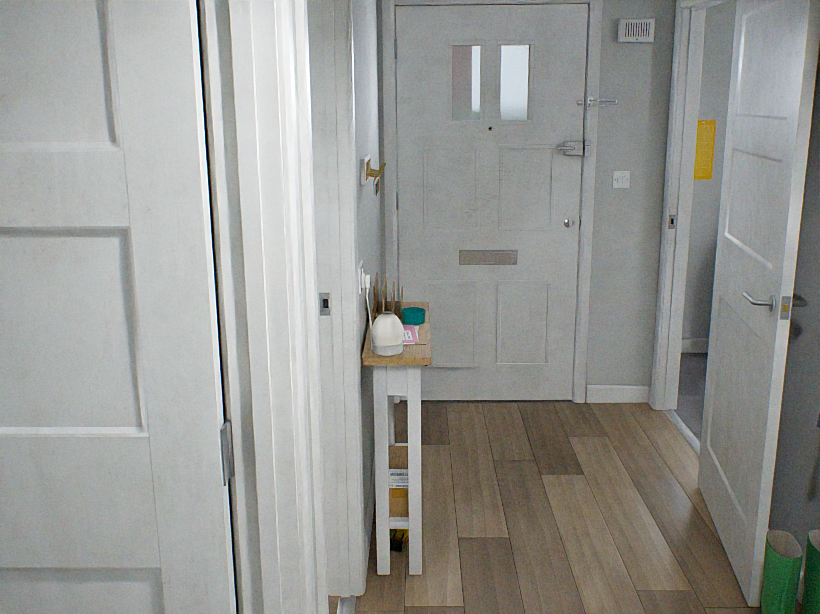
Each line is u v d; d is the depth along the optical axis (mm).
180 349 1247
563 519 3207
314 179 2402
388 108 4086
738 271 2877
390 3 3969
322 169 2389
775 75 2526
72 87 1165
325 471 2623
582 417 4236
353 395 2554
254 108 1189
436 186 4190
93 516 1316
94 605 1364
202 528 1318
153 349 1247
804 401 2659
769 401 2463
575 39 4011
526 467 3664
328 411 2568
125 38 1140
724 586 2758
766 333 2512
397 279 4308
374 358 2616
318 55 2314
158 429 1278
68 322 1248
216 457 1288
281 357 1290
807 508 2642
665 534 3090
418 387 2674
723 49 4872
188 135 1170
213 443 1282
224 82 1191
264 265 1252
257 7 1166
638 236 4238
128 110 1163
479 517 3228
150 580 1352
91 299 1239
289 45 1201
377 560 2826
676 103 3965
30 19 1144
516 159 4152
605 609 2639
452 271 4294
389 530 2832
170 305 1230
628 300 4319
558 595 2715
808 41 2217
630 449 3844
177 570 1336
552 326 4358
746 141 2818
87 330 1251
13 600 1364
